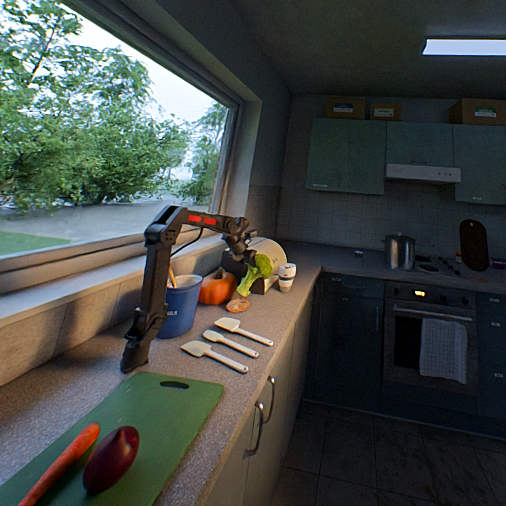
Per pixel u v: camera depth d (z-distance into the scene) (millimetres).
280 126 2307
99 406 511
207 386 583
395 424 1426
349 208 2273
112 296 790
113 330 774
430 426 1432
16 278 669
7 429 462
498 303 1490
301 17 1438
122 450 393
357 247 2185
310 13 1399
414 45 1614
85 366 624
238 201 1702
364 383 1468
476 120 2039
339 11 1364
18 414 491
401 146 2036
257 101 1873
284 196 2367
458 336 1423
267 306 1009
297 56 1873
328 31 1545
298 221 2296
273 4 1354
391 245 1701
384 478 1150
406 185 2266
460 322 1454
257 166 1849
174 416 503
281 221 2313
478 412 1377
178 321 773
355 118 2171
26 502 345
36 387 554
